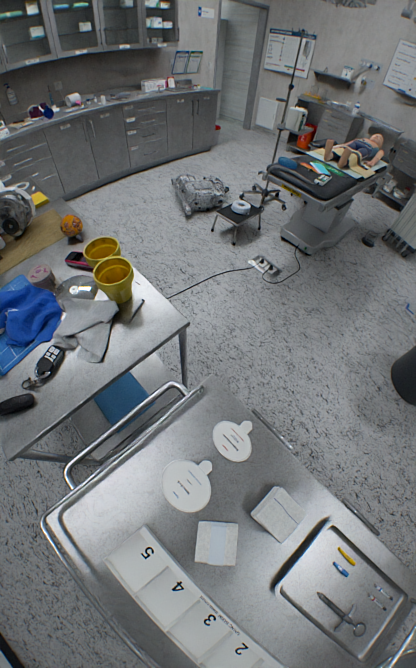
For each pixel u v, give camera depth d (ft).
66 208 2.872
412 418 4.598
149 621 1.007
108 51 5.978
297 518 1.236
